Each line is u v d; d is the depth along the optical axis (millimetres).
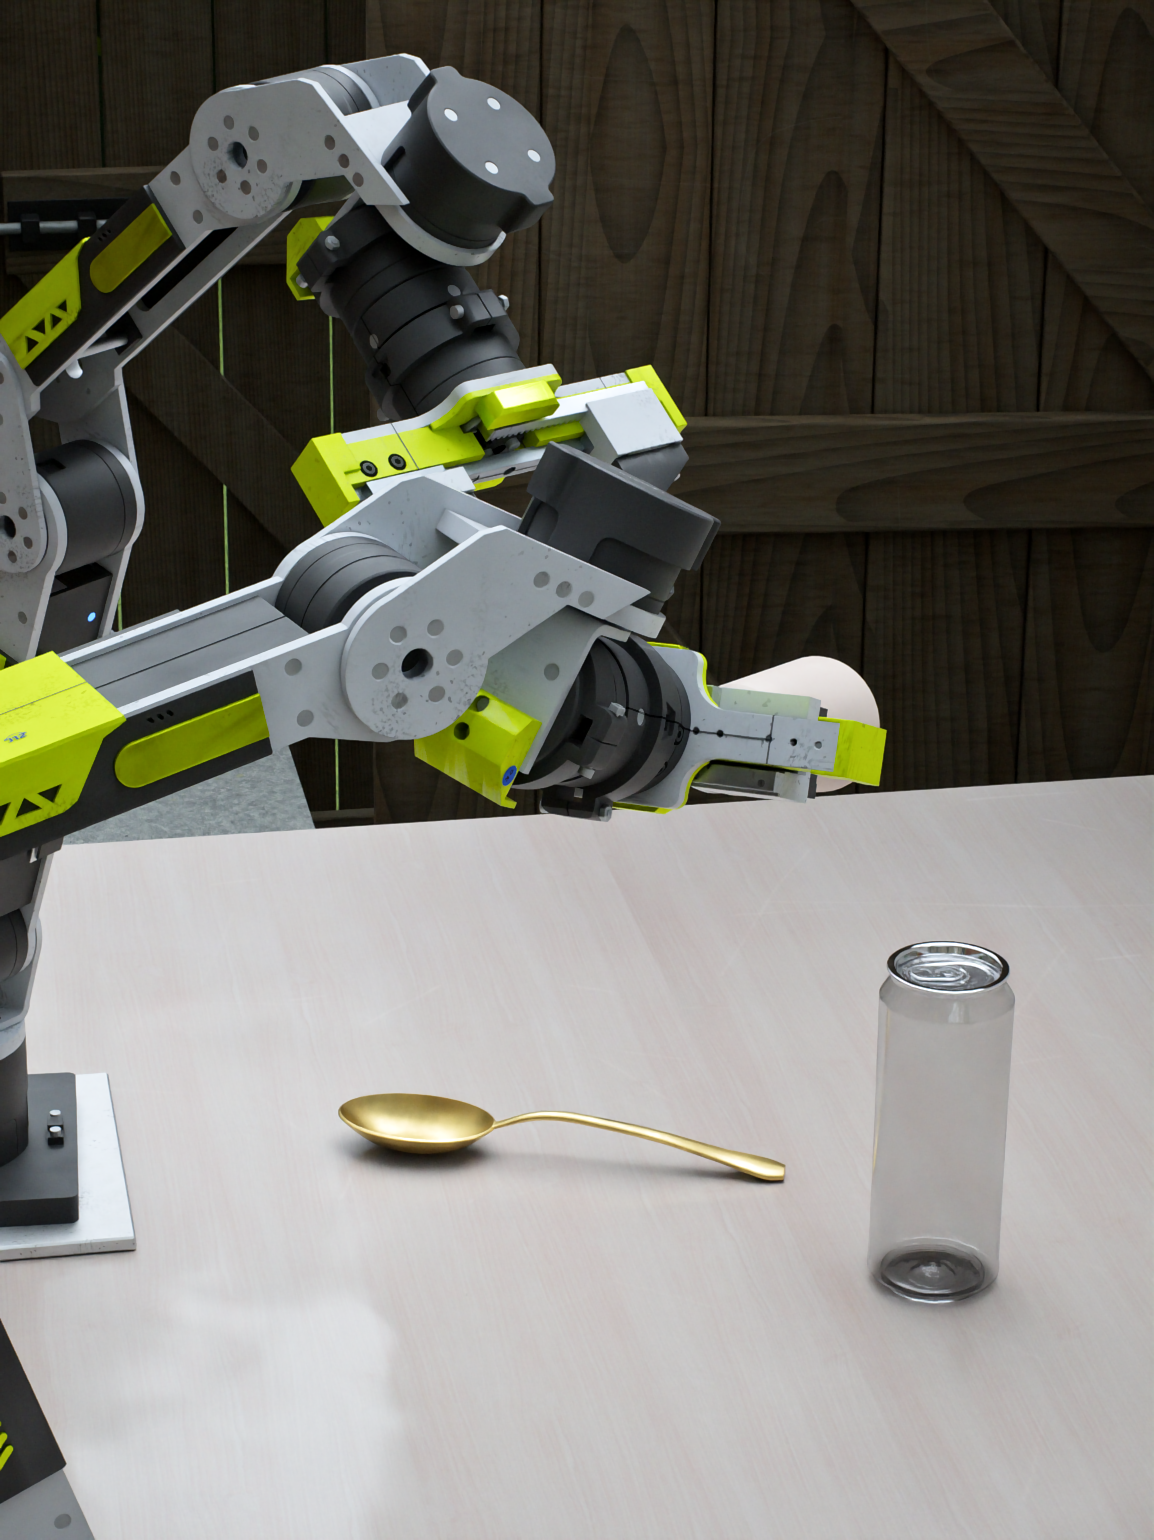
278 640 1279
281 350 3810
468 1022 2154
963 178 2799
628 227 2792
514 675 1331
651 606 1333
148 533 3855
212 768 1263
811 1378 1797
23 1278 1878
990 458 2862
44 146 3689
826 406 2857
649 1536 1672
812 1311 1856
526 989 2196
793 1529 1678
